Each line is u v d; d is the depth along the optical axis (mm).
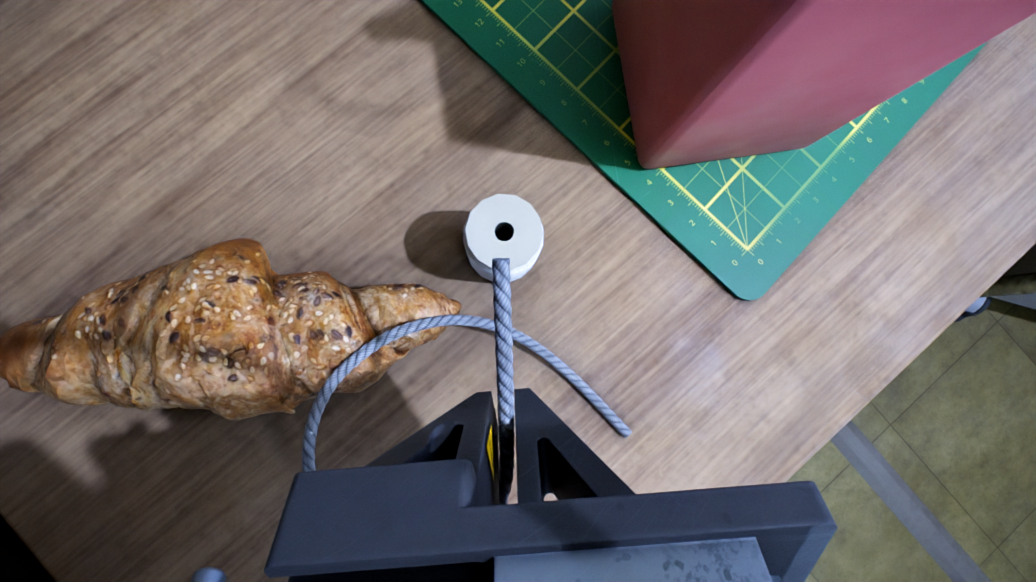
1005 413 1016
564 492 131
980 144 243
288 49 228
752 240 230
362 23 231
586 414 223
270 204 222
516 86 229
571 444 122
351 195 224
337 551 82
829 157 235
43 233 216
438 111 230
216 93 224
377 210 225
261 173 223
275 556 82
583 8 234
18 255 214
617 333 226
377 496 88
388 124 228
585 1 234
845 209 237
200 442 213
